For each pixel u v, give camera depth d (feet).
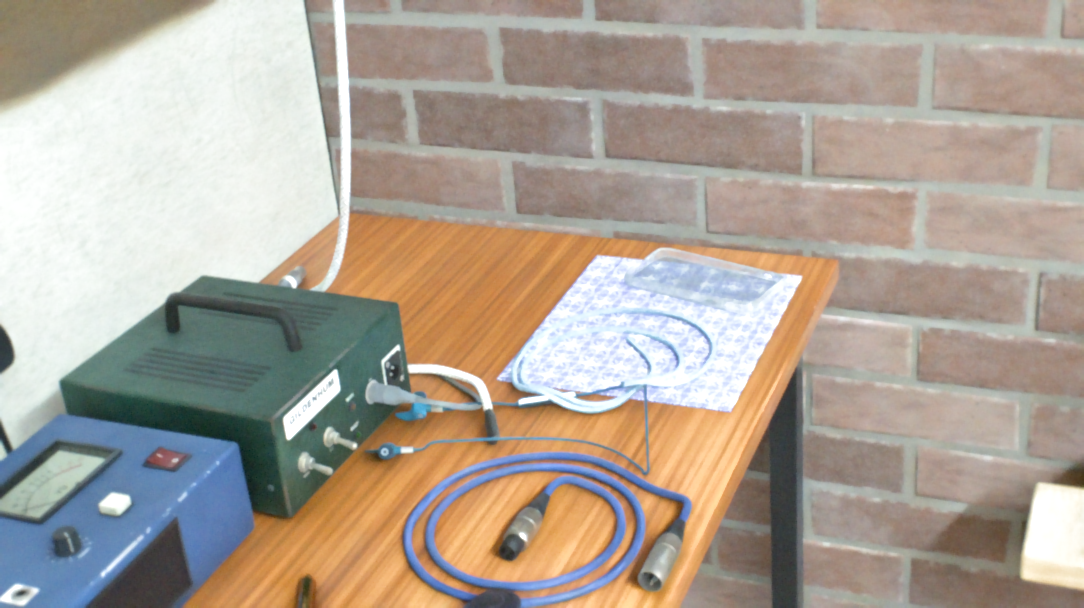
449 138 5.350
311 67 5.410
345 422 3.980
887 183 4.800
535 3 4.976
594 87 5.036
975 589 5.394
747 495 5.594
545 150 5.222
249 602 3.533
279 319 3.918
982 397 5.028
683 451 3.953
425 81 5.288
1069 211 4.611
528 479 3.896
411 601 3.485
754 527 5.657
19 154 4.067
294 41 5.286
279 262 5.350
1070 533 4.584
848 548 5.528
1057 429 4.967
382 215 5.634
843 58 4.657
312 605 3.462
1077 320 4.761
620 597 3.435
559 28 4.989
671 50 4.865
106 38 4.348
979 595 5.399
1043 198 4.628
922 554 5.421
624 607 3.402
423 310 4.811
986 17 4.432
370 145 5.510
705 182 5.043
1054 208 4.624
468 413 4.217
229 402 3.745
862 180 4.828
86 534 3.356
